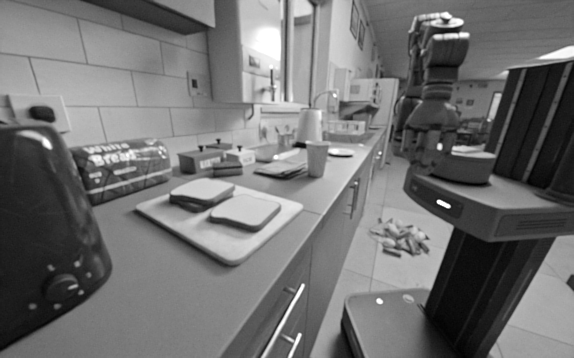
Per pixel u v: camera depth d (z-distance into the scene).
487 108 8.553
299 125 1.133
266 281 0.250
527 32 3.496
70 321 0.191
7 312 0.159
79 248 0.200
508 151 0.574
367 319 0.862
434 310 0.839
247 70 0.754
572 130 0.442
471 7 2.846
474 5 2.773
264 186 0.562
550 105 0.476
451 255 0.764
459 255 0.729
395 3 2.873
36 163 0.166
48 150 0.175
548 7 2.638
